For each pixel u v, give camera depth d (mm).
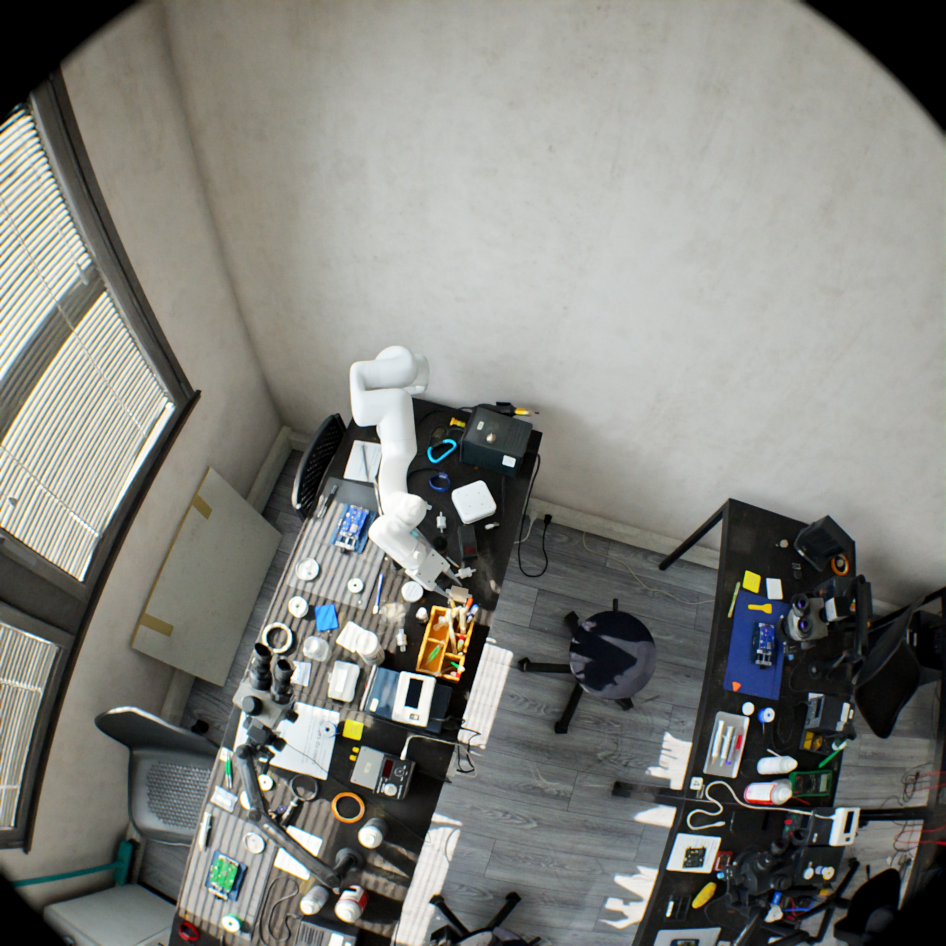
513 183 1160
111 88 765
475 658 1582
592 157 1032
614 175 1058
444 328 1707
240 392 2078
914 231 811
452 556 1720
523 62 852
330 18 802
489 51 843
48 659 1181
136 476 1499
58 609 1228
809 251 1023
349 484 1804
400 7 766
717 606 1723
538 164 1091
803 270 1078
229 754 1385
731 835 1340
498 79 906
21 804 980
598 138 982
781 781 1409
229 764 1366
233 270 1670
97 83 712
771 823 1351
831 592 1608
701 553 2469
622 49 760
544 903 1814
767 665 1593
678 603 2462
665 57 744
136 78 820
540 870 1888
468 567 1683
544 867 1895
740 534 1818
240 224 1465
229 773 1351
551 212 1209
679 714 2223
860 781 2033
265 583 2380
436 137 1085
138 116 914
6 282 758
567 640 2360
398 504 1313
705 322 1359
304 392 2276
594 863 1905
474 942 1172
